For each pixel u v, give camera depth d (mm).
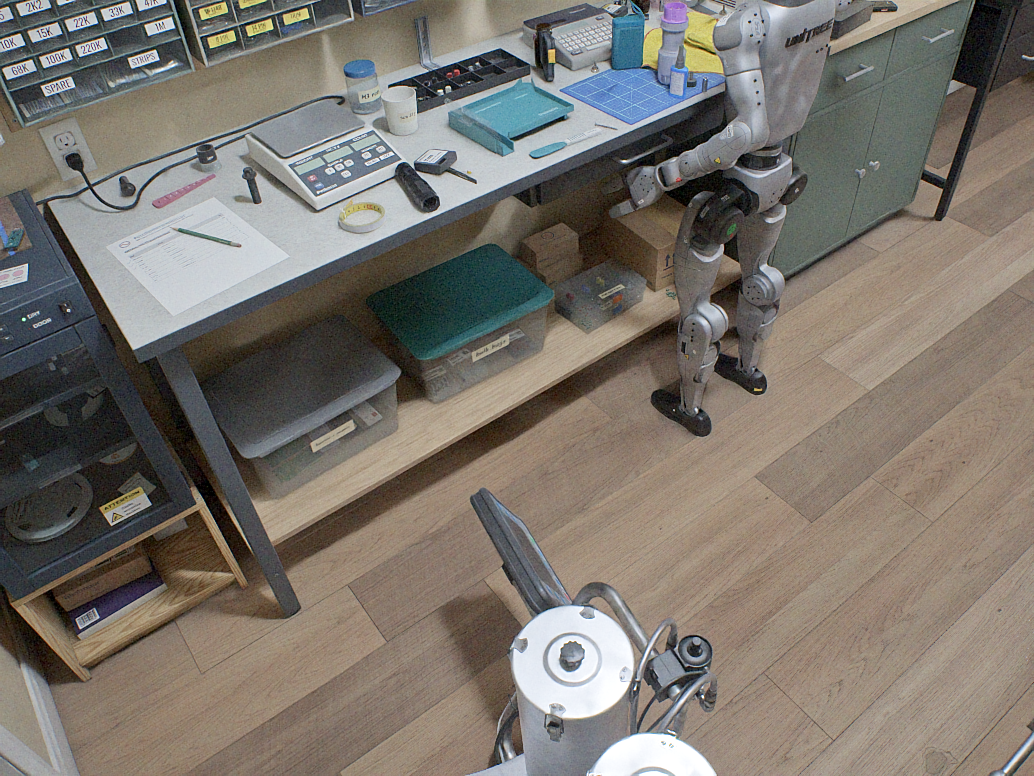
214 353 2023
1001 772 676
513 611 1887
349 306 2205
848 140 2372
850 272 2717
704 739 1654
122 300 1318
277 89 1749
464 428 2019
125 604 1840
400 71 1887
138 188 1572
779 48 1513
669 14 1650
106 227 1478
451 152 1559
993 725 1637
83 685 1800
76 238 1458
